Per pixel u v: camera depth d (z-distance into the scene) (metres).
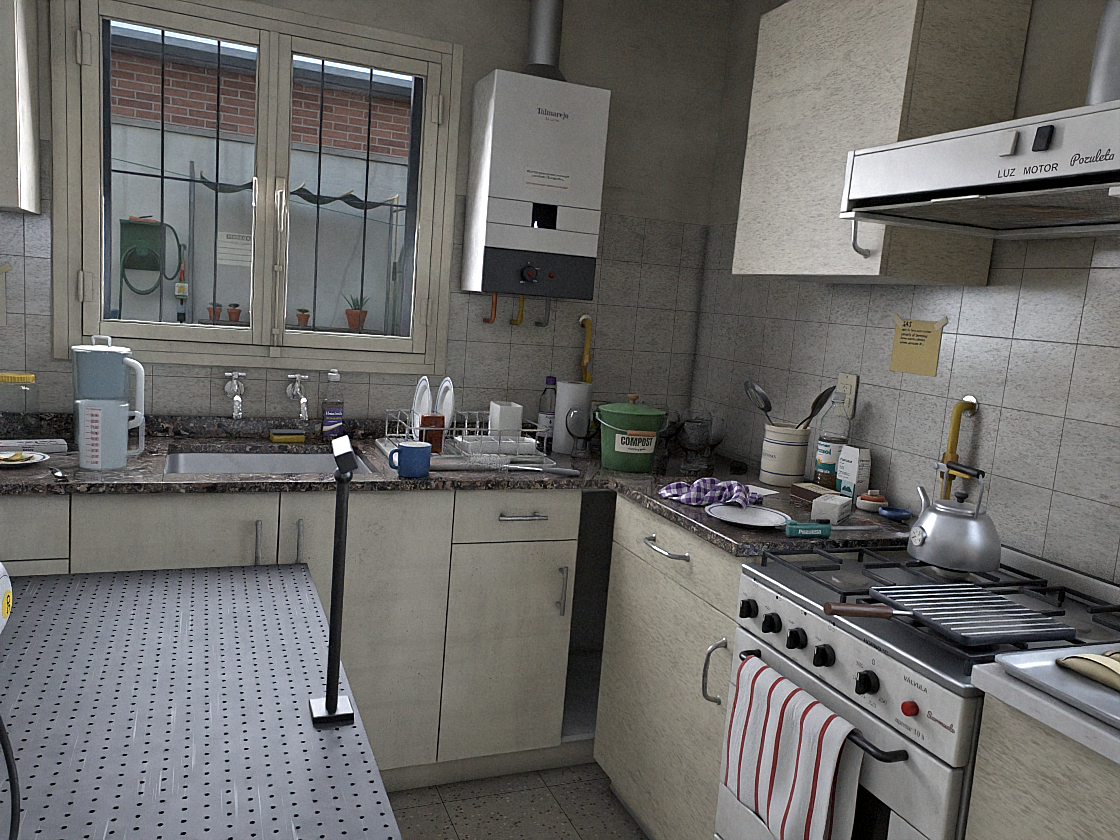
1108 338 1.714
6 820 1.042
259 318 2.532
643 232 2.965
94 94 2.299
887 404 2.244
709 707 1.902
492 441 2.470
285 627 1.652
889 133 1.833
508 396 2.876
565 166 2.583
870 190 1.666
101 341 2.399
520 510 2.329
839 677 1.492
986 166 1.425
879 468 2.265
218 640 1.573
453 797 2.379
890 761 1.337
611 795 2.449
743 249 2.310
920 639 1.421
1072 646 1.363
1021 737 1.195
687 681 1.988
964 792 1.290
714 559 1.895
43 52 2.263
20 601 1.686
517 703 2.418
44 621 1.602
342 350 2.642
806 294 2.552
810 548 1.838
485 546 2.308
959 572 1.745
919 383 2.147
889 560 1.761
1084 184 1.545
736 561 1.818
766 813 1.563
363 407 2.703
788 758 1.517
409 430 2.595
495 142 2.494
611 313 2.968
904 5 1.807
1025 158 1.359
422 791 2.396
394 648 2.258
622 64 2.845
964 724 1.264
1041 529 1.836
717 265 2.995
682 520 1.968
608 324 2.970
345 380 2.669
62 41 2.264
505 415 2.604
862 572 1.653
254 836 1.040
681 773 2.005
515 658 2.393
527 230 2.570
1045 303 1.840
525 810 2.346
